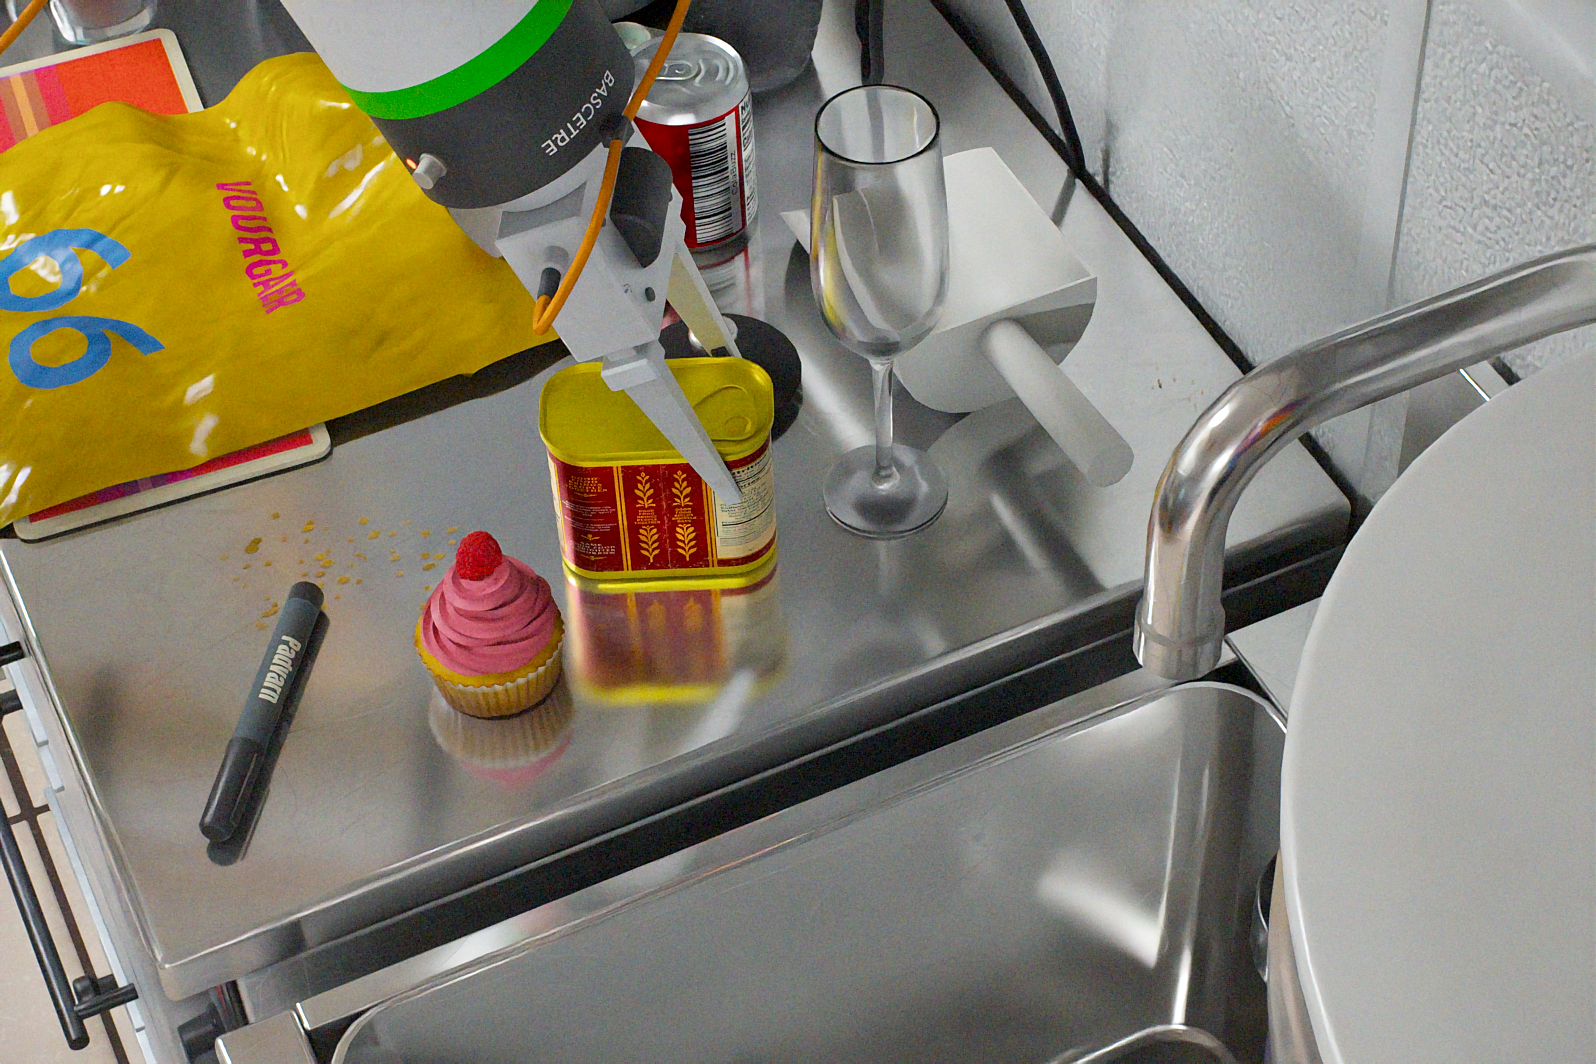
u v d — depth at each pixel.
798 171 1.569
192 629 1.369
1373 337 0.859
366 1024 1.221
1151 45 1.470
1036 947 1.410
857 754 1.359
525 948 1.242
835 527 1.397
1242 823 1.378
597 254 1.219
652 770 1.304
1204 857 1.409
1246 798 1.364
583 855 1.320
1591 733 0.520
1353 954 0.493
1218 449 0.855
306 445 1.439
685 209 1.505
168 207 1.533
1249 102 1.395
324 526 1.409
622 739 1.316
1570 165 1.166
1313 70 1.329
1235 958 1.447
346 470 1.434
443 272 1.493
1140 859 1.399
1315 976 0.491
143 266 1.516
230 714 1.334
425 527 1.407
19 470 1.428
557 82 1.172
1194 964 1.470
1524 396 0.578
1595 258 0.881
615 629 1.359
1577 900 0.497
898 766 1.300
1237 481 0.860
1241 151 1.419
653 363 1.258
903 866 1.319
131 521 1.416
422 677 1.344
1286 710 1.313
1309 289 1.403
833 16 1.657
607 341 1.254
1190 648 0.902
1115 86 1.524
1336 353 0.856
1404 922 0.496
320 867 1.275
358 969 1.304
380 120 1.186
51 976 1.687
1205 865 1.413
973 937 1.381
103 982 1.831
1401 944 0.493
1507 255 1.231
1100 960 1.443
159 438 1.441
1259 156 1.404
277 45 1.658
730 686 1.334
